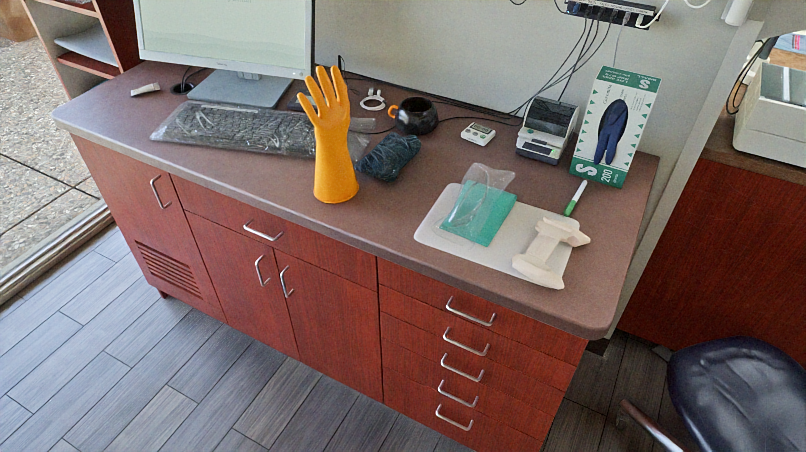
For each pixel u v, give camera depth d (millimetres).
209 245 1511
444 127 1394
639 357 1871
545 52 1283
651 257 1584
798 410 1198
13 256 2210
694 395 1227
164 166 1298
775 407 1206
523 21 1261
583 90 1297
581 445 1641
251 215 1294
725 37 1079
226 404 1735
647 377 1813
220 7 1346
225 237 1433
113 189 1588
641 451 1627
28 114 3017
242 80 1548
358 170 1259
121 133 1369
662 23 1119
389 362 1431
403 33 1441
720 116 1405
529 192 1202
